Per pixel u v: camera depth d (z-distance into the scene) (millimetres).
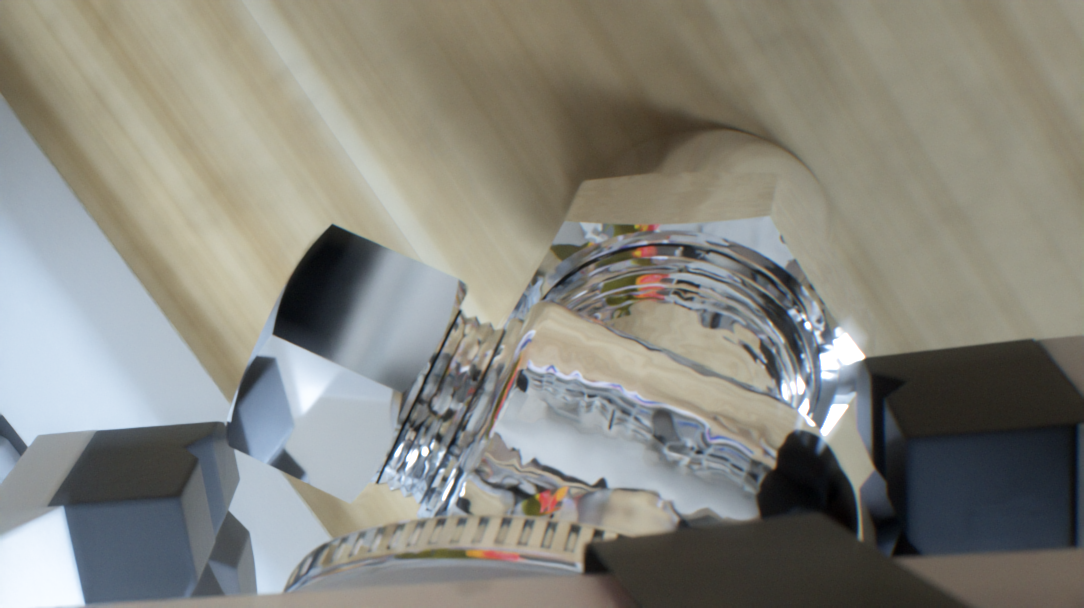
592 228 128
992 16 135
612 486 107
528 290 132
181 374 161
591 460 107
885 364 106
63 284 153
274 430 115
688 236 125
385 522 181
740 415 109
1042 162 139
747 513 106
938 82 139
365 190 162
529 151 154
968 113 140
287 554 162
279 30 157
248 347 176
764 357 120
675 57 145
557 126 152
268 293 172
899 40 139
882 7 138
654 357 111
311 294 112
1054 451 94
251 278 172
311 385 112
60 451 119
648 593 61
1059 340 105
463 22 151
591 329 112
